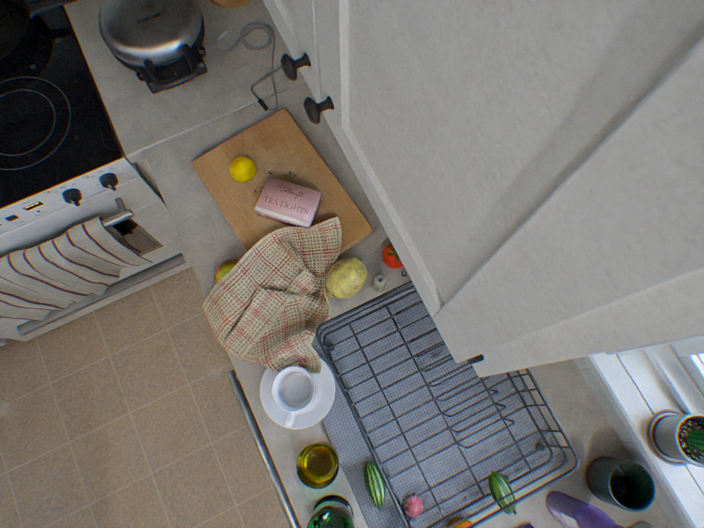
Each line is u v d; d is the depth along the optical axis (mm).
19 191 1160
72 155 1184
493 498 950
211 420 1902
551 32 207
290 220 1082
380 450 1016
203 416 1906
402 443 1020
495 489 943
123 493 1836
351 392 1046
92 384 1937
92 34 1278
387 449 1017
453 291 493
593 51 190
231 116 1217
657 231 188
